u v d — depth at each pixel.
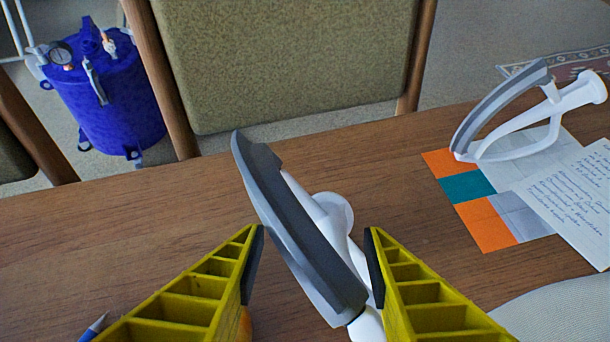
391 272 0.097
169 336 0.076
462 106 0.469
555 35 1.930
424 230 0.361
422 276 0.101
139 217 0.373
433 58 1.818
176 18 0.411
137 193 0.392
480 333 0.075
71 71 1.138
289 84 0.504
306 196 0.193
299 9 0.438
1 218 0.374
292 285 0.328
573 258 0.341
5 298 0.324
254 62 0.470
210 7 0.412
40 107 1.628
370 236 0.121
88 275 0.336
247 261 0.106
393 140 0.435
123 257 0.346
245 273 0.101
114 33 1.265
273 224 0.113
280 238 0.110
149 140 1.377
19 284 0.331
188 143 0.537
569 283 0.326
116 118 1.244
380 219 0.369
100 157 1.444
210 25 0.425
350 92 0.539
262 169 0.145
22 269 0.340
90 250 0.351
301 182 0.398
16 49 1.905
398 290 0.089
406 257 0.108
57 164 0.487
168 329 0.076
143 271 0.338
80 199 0.388
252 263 0.106
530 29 1.967
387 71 0.530
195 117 0.504
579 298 0.317
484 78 1.718
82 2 2.198
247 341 0.259
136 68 1.197
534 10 2.086
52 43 1.088
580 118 0.454
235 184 0.397
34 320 0.312
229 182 0.399
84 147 1.440
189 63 0.450
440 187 0.392
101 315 0.314
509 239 0.353
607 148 0.421
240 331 0.253
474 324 0.083
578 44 1.878
